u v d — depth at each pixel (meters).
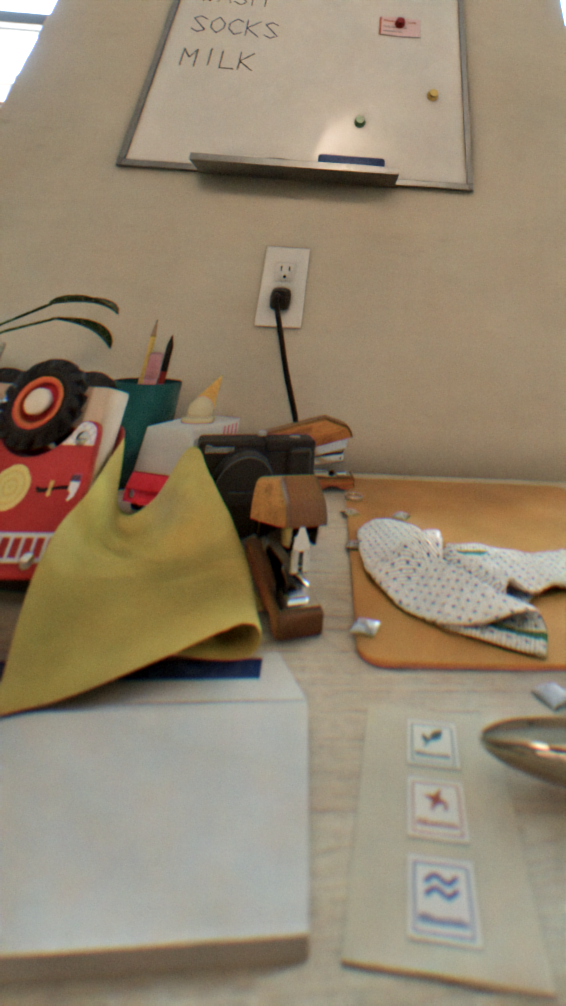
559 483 0.596
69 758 0.181
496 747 0.186
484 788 0.182
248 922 0.134
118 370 0.641
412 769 0.188
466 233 0.777
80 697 0.215
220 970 0.127
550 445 0.641
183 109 0.838
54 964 0.124
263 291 0.701
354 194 0.793
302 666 0.244
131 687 0.222
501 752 0.185
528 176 0.837
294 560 0.288
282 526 0.294
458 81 0.919
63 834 0.154
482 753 0.197
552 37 1.004
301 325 0.687
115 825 0.157
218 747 0.189
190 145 0.805
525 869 0.154
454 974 0.128
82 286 0.688
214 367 0.652
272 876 0.145
